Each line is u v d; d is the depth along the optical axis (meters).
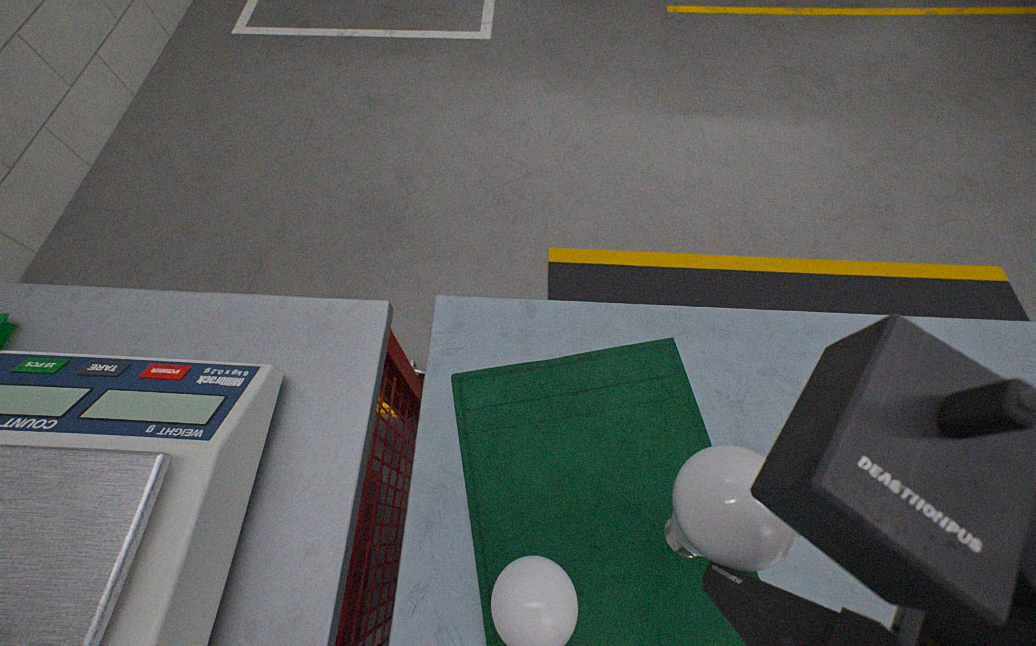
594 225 1.665
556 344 0.496
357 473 0.439
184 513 0.345
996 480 0.119
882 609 0.385
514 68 2.064
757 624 0.190
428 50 2.129
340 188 1.757
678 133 1.871
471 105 1.956
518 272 1.579
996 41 2.104
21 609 0.299
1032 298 1.513
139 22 2.015
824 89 1.982
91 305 0.523
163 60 2.118
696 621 0.380
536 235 1.648
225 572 0.383
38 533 0.319
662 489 0.426
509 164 1.802
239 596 0.393
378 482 0.587
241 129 1.909
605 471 0.434
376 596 0.730
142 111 1.964
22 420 0.385
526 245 1.629
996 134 1.847
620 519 0.415
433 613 0.386
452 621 0.383
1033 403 0.108
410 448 0.834
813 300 1.507
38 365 0.434
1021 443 0.124
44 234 1.654
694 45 2.127
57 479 0.334
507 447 0.446
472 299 0.522
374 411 0.482
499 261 1.600
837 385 0.140
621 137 1.863
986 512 0.116
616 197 1.723
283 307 0.520
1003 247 1.604
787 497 0.128
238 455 0.394
